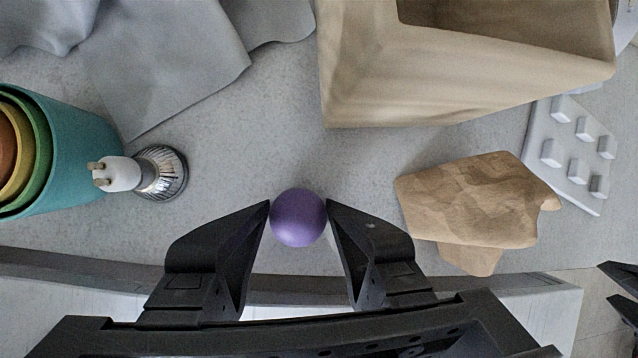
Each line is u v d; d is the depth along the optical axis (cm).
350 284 9.7
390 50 5.5
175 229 14.0
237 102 14.8
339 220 11.2
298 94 15.6
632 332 123.9
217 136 14.5
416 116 13.6
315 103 15.8
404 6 16.6
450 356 6.2
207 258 6.2
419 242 17.5
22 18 10.4
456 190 14.3
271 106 15.2
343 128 16.2
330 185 16.1
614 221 23.5
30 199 8.3
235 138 14.8
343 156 16.2
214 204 14.5
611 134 22.0
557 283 21.2
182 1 12.2
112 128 12.8
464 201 13.8
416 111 12.3
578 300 19.7
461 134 18.3
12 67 11.7
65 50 12.0
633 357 112.5
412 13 16.7
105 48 12.9
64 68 12.4
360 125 15.5
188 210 14.2
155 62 13.3
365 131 16.6
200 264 6.1
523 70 6.9
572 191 20.4
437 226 14.6
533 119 19.3
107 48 12.9
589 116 21.1
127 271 14.7
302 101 15.6
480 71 7.0
